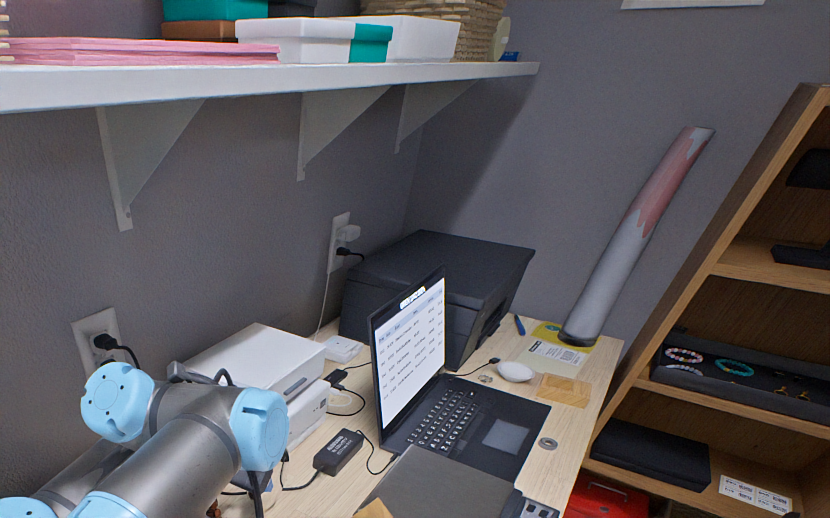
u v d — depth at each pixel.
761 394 0.841
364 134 0.937
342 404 0.885
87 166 0.517
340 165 0.916
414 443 0.779
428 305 0.811
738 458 1.105
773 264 0.773
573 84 0.943
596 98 0.936
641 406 1.173
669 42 0.843
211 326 0.811
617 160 0.968
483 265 1.005
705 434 1.126
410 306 0.754
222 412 0.318
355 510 0.679
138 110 0.478
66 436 0.658
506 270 0.982
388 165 1.074
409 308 0.752
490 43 0.767
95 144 0.513
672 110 0.886
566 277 1.134
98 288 0.595
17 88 0.242
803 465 1.050
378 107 0.935
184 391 0.344
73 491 0.415
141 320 0.677
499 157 1.079
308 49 0.426
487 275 0.959
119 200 0.563
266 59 0.391
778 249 0.795
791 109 0.726
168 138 0.476
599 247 1.065
